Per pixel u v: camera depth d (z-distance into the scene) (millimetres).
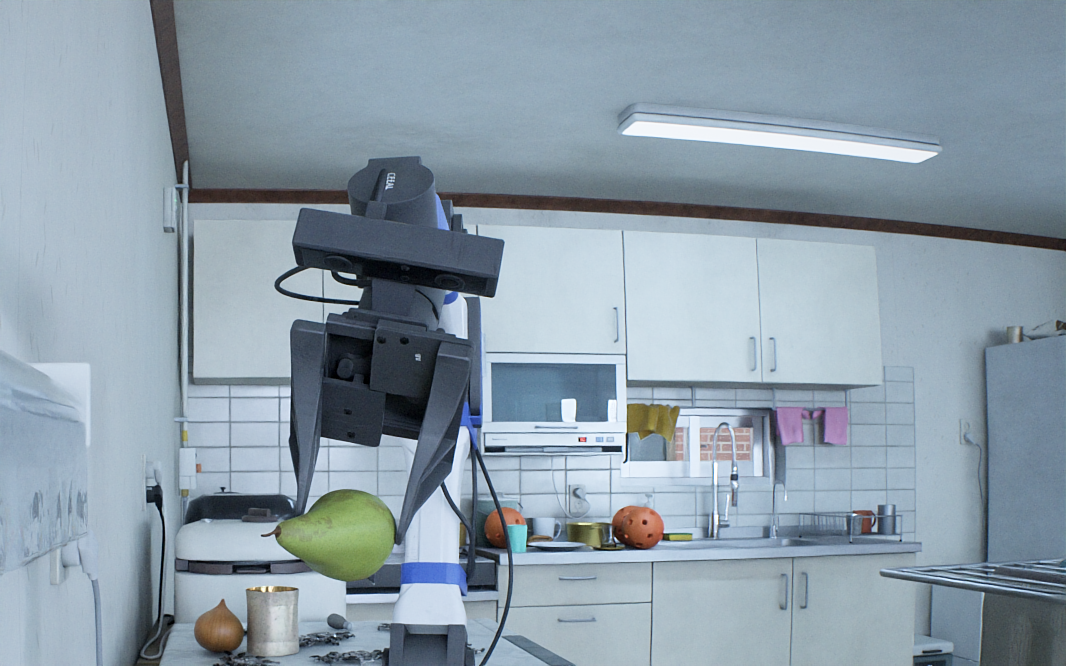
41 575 944
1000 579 1806
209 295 3753
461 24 2467
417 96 2995
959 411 4256
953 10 2122
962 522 4254
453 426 637
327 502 609
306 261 611
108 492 1512
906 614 3664
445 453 639
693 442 4290
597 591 3592
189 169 3728
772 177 3681
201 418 4068
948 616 4060
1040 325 3974
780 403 4203
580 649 3588
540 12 2376
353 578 618
